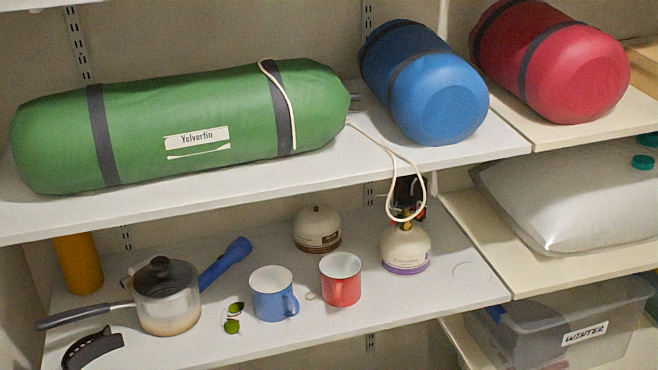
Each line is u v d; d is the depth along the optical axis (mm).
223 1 1283
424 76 1075
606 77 1143
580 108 1161
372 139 1167
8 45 1220
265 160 1124
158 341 1237
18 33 1214
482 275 1363
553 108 1154
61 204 1028
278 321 1265
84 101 1001
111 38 1263
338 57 1406
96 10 1230
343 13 1360
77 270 1326
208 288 1364
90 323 1288
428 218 1551
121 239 1473
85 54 1253
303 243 1433
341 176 1066
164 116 1011
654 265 1380
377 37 1264
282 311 1257
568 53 1113
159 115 1010
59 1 822
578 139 1155
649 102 1258
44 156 973
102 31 1252
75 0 826
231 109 1030
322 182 1059
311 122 1073
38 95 1280
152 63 1307
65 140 976
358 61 1315
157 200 1027
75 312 1157
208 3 1278
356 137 1184
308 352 1819
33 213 1009
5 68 1239
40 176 987
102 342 1199
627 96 1286
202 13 1284
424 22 1418
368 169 1082
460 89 1082
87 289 1356
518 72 1201
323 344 1819
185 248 1489
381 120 1240
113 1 1230
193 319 1255
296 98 1062
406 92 1090
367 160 1109
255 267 1418
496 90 1338
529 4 1285
